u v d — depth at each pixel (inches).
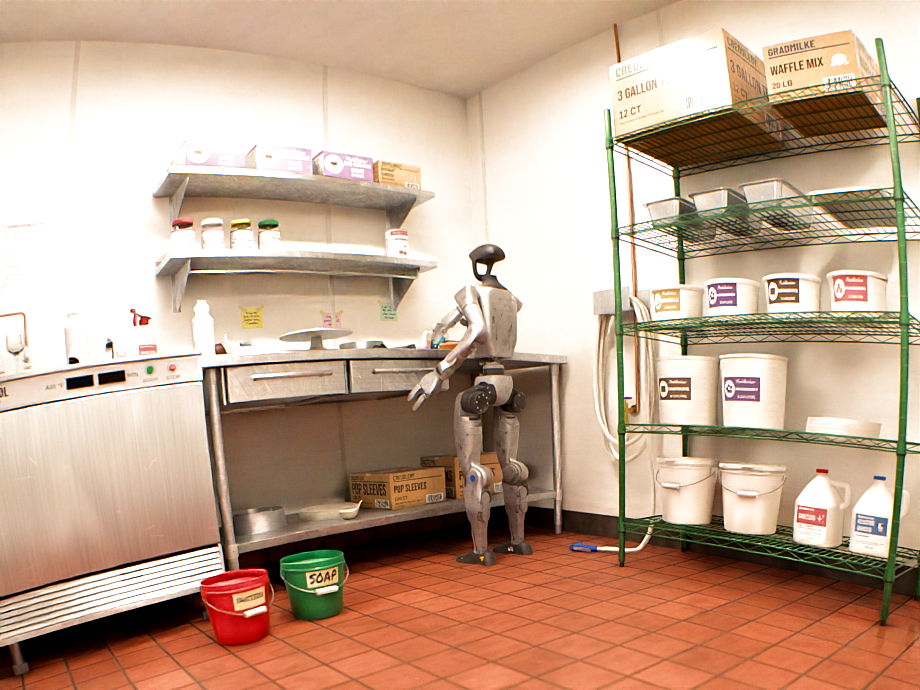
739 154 72.52
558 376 118.23
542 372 120.88
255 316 99.25
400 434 126.46
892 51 50.10
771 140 65.94
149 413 66.36
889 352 71.65
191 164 73.29
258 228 93.23
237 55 75.93
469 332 84.88
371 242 107.76
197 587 77.58
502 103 101.16
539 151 100.36
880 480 70.25
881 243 65.81
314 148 92.97
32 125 61.24
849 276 60.48
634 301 95.16
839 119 55.53
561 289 110.01
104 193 74.13
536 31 79.38
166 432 68.51
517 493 104.20
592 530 124.37
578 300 108.15
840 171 64.98
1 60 52.09
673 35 70.81
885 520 69.66
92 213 74.37
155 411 66.76
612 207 76.01
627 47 77.41
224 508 83.07
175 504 72.09
